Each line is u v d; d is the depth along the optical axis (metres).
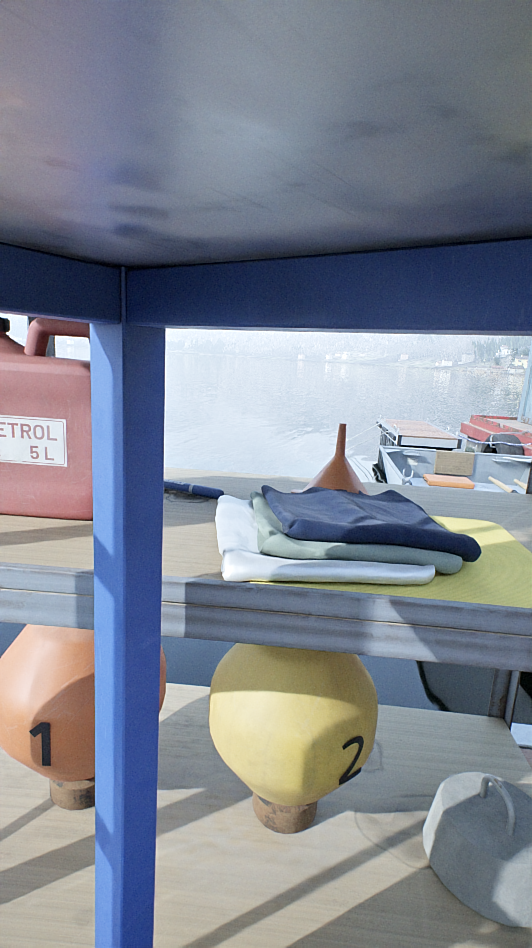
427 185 0.152
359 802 0.845
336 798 0.849
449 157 0.132
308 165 0.142
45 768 0.701
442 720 1.051
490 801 0.764
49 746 0.683
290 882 0.713
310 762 0.663
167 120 0.120
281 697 0.680
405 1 0.077
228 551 0.518
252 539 0.598
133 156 0.144
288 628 0.460
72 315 0.308
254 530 0.628
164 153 0.140
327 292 0.246
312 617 0.456
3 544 0.575
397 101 0.106
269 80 0.100
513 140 0.121
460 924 0.677
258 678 0.701
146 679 0.414
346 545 0.535
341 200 0.170
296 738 0.661
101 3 0.082
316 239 0.226
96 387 0.362
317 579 0.504
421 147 0.127
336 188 0.159
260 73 0.098
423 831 0.791
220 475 0.964
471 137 0.120
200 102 0.111
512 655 0.449
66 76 0.104
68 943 0.630
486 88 0.099
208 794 0.841
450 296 0.213
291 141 0.127
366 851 0.763
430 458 5.316
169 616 0.466
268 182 0.157
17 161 0.155
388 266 0.226
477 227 0.194
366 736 0.705
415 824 0.813
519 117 0.110
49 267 0.292
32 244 0.282
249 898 0.689
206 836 0.770
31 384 0.626
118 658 0.393
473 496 0.922
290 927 0.659
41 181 0.172
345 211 0.182
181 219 0.207
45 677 0.697
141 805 0.437
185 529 0.658
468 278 0.208
